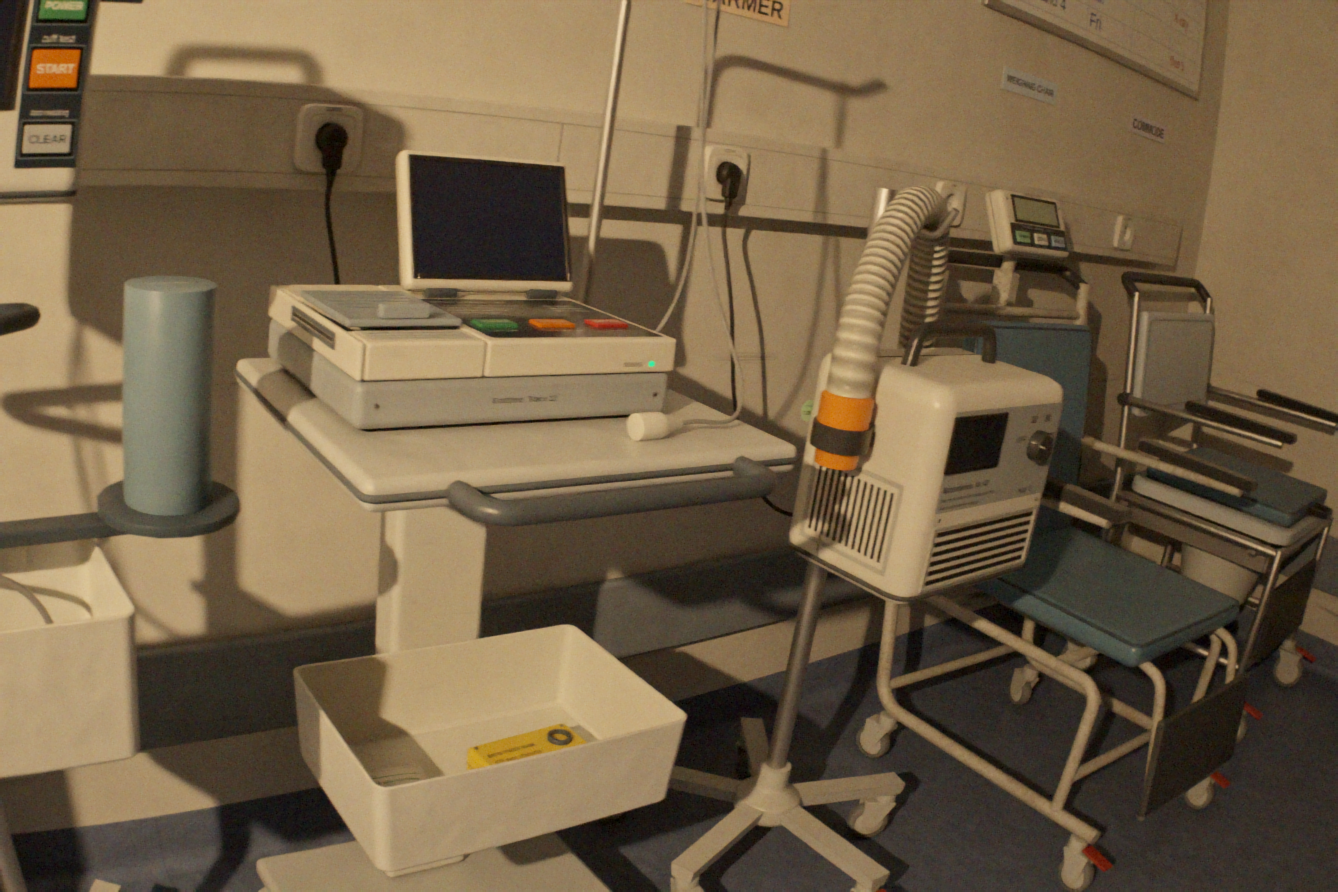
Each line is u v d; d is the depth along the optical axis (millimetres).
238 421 1367
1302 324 2698
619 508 897
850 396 1264
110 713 757
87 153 1087
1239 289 2856
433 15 1367
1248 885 1679
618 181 1556
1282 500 2252
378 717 1252
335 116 1256
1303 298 2688
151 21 1138
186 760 1441
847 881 1701
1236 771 2117
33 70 680
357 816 1042
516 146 1437
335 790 1094
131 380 814
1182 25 2552
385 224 1419
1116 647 1671
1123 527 3110
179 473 839
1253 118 2754
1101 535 2486
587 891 1396
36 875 1303
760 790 1694
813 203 1810
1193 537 2390
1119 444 2438
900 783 1797
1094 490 2851
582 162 1509
